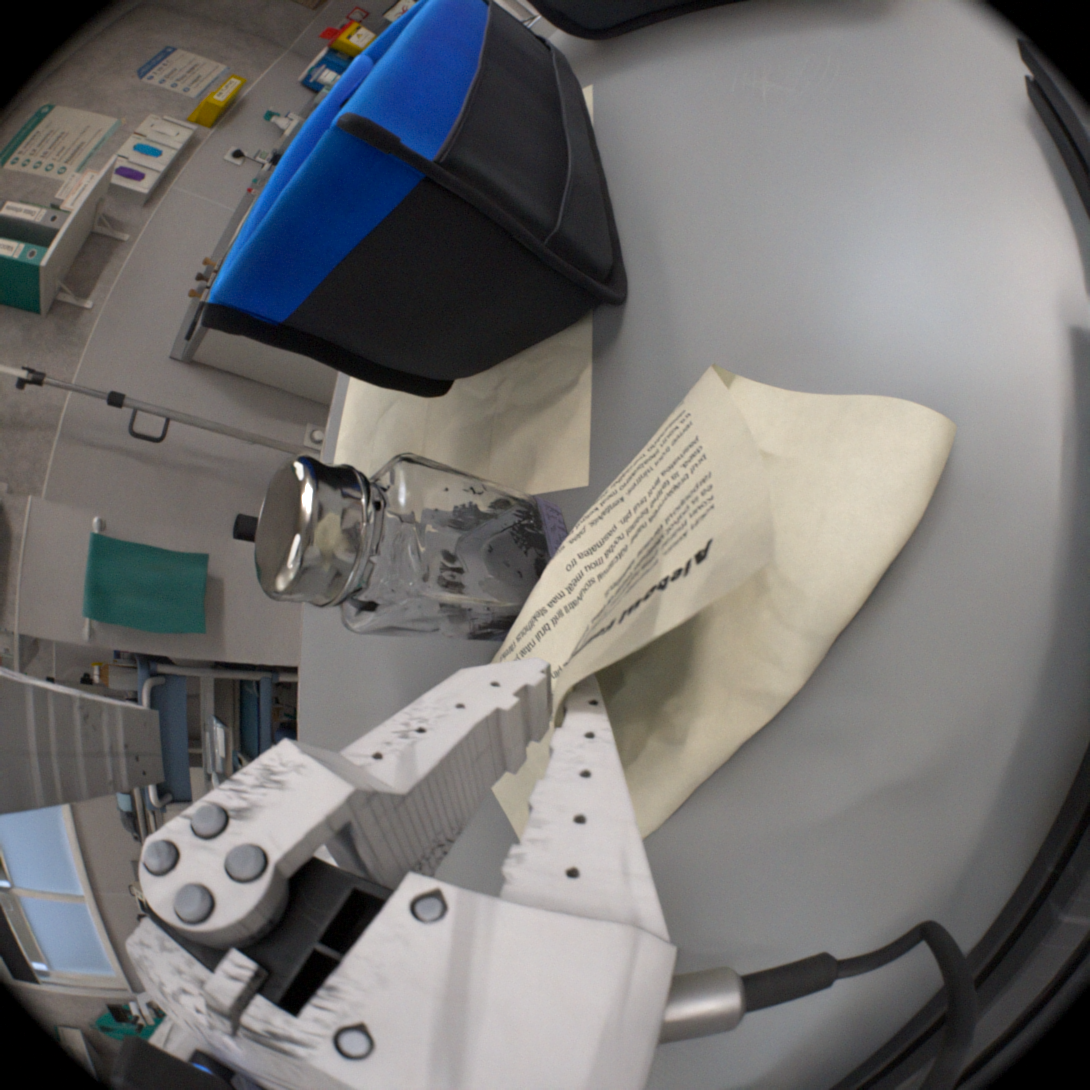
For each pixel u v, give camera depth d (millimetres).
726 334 156
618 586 121
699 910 126
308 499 106
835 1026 81
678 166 178
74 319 833
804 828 114
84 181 604
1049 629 79
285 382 1382
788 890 111
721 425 107
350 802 57
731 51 164
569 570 140
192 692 1824
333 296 148
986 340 97
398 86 96
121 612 786
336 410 337
